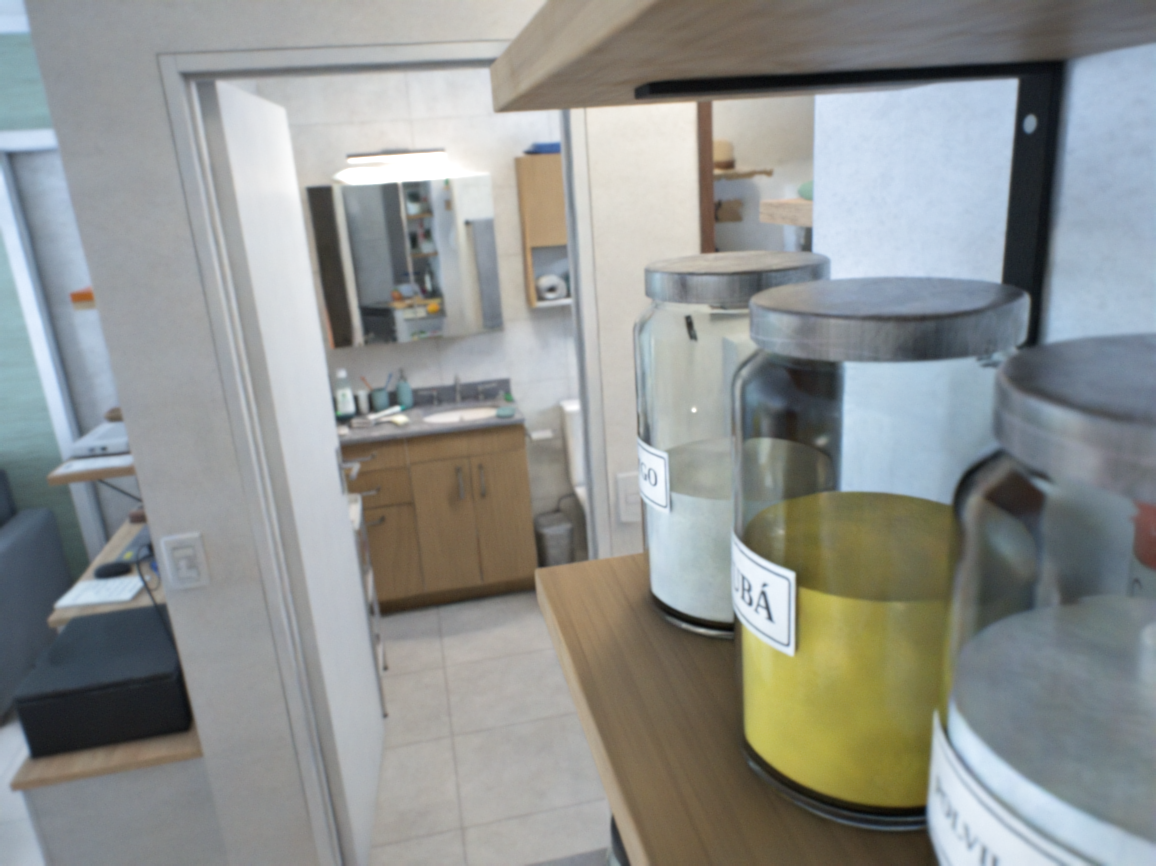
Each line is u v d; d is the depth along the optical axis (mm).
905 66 359
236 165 1766
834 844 311
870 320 266
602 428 1937
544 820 2525
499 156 3714
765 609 315
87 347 3640
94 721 1974
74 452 1895
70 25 1506
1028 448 175
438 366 3919
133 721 1994
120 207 1604
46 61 1514
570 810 2558
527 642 3493
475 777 2727
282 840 2066
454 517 3677
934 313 263
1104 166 374
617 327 1877
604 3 217
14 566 3295
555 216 3640
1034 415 172
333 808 2198
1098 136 375
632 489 1983
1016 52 334
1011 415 181
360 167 3608
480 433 3596
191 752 1964
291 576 1997
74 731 1970
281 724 1978
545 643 3476
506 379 3986
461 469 3622
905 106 510
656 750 368
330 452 2500
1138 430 152
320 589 2152
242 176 1806
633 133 1765
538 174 3576
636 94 368
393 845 2470
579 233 1800
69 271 3543
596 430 1935
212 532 1816
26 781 1900
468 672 3310
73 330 3610
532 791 2647
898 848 308
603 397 1916
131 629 2186
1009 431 182
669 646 447
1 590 3178
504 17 1651
